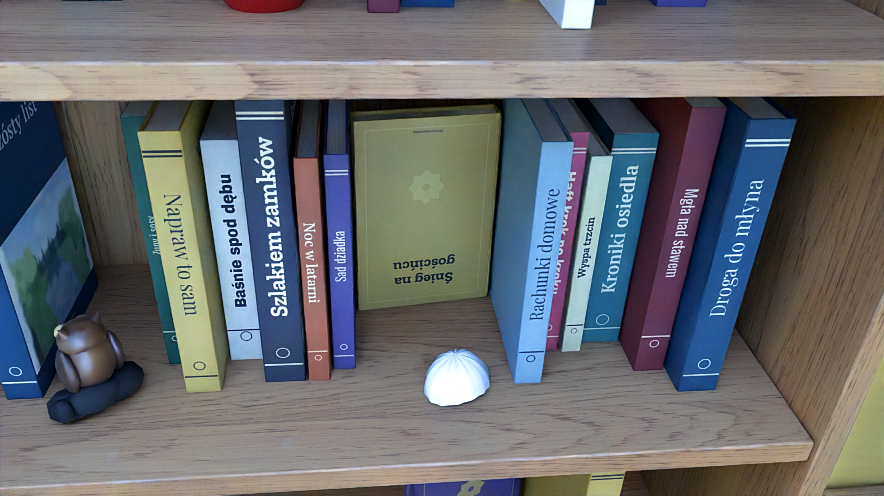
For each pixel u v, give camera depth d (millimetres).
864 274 500
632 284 614
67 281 618
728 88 398
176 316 539
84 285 656
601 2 474
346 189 521
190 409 564
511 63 379
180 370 599
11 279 520
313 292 549
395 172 607
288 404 572
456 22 433
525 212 542
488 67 379
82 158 664
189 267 519
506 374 608
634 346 613
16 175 531
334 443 540
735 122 494
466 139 606
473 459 532
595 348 639
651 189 569
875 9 482
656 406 583
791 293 585
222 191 531
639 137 547
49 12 422
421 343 637
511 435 553
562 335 628
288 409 567
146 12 429
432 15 443
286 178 499
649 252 576
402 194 619
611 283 615
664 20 451
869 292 495
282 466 521
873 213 489
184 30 403
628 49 401
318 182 503
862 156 499
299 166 495
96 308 662
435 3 457
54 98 364
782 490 605
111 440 536
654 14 462
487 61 378
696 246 556
